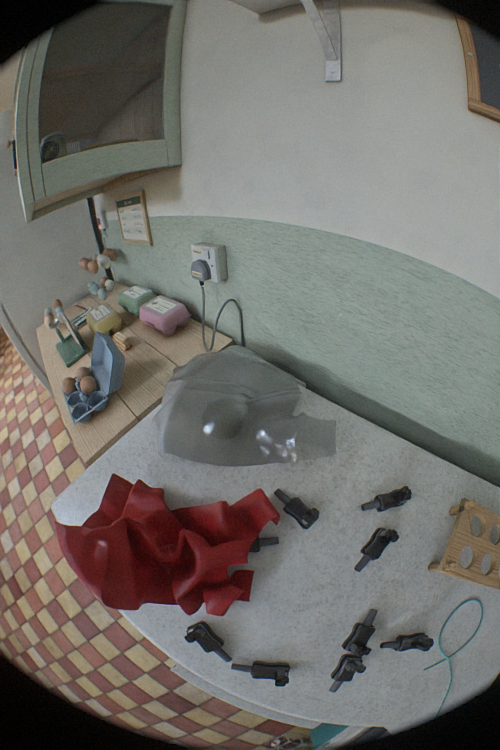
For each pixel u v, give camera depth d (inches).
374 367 16.78
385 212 10.00
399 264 11.34
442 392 13.83
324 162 9.93
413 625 4.73
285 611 6.89
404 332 13.61
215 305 24.57
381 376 16.81
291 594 7.67
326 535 10.17
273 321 20.70
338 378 19.87
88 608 16.05
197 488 12.18
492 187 5.17
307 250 14.55
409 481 12.07
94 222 33.12
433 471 12.30
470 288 9.17
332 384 20.77
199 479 12.61
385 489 11.91
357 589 7.51
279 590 7.87
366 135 7.49
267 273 17.83
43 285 27.95
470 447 14.03
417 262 10.56
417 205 8.62
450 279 9.76
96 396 18.14
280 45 4.30
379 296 13.38
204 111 10.38
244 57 5.69
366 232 11.44
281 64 5.66
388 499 10.75
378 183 9.12
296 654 4.64
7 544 17.31
